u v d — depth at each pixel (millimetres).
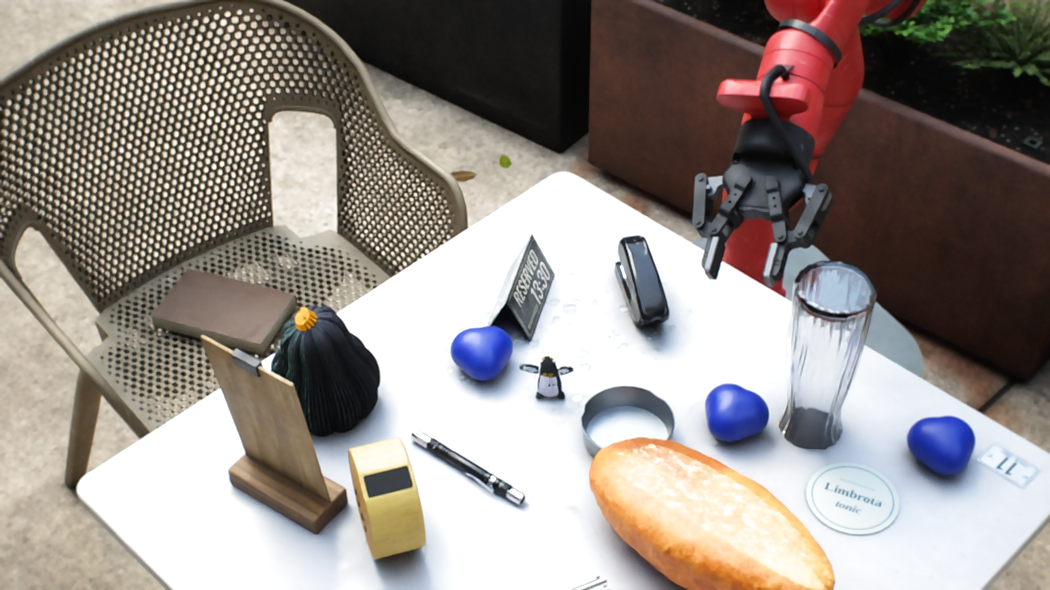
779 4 1474
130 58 2071
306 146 3176
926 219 2536
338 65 2153
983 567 1420
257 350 2062
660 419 1564
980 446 1534
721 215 1410
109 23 2034
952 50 2654
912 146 2472
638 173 2977
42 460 2524
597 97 2936
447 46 3182
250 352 2085
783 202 1392
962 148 2405
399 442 1411
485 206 3013
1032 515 1466
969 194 2446
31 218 2015
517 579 1420
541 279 1710
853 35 1841
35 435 2567
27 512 2440
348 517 1480
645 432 1552
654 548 1359
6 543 2393
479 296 1719
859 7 1456
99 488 1514
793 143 1379
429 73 3274
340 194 2229
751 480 1403
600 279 1737
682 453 1428
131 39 2064
